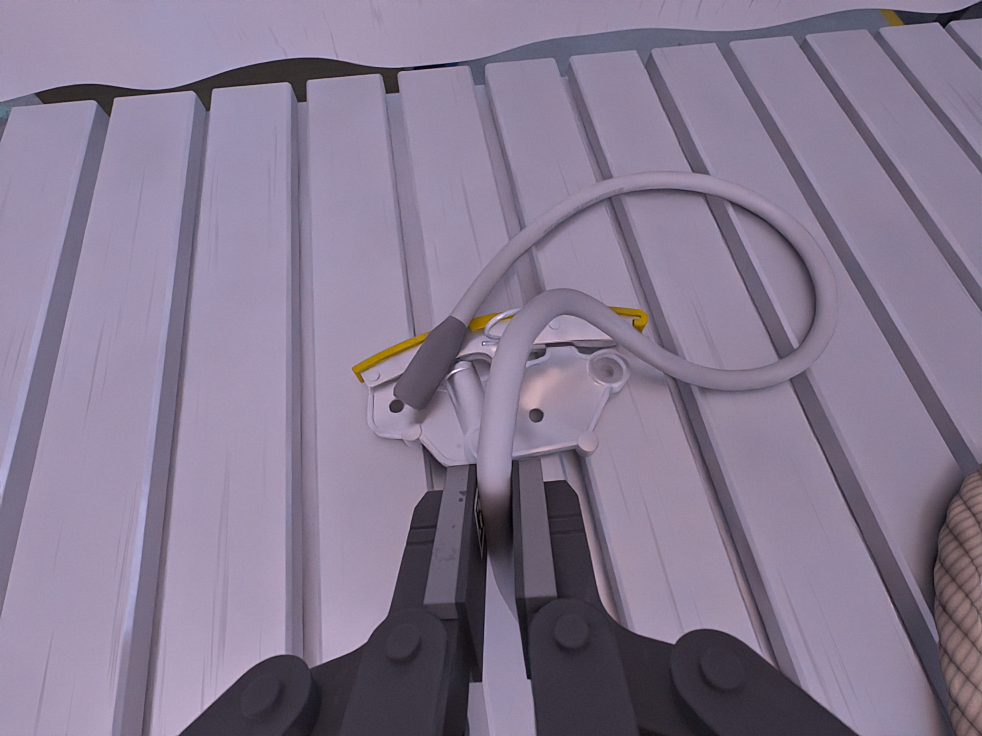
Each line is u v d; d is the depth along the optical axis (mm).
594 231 201
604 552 156
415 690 60
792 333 184
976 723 125
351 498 153
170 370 176
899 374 177
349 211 202
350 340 177
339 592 142
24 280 184
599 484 158
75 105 224
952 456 165
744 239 203
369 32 226
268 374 170
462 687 71
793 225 196
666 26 260
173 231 195
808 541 152
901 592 152
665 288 190
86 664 133
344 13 219
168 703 130
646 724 57
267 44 234
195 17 213
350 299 184
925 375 179
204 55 227
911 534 154
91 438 159
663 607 143
